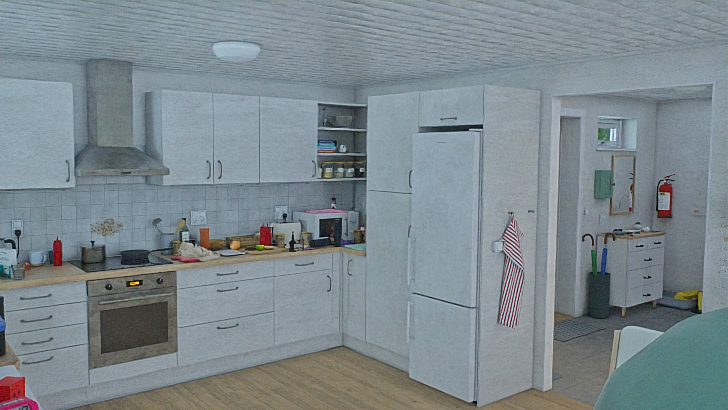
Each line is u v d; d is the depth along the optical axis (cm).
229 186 527.1
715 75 347.6
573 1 260.4
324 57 419.1
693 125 701.0
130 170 427.7
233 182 491.5
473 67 460.9
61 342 398.2
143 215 483.3
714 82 348.1
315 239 523.8
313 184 580.2
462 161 410.9
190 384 453.9
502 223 420.6
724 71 343.8
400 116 467.9
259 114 502.2
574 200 644.6
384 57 416.8
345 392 441.5
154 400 424.2
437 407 416.7
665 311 679.5
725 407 54.4
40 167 405.2
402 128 466.6
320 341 533.5
